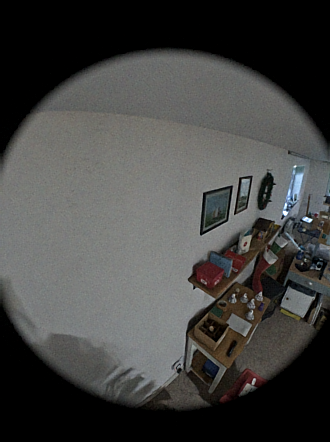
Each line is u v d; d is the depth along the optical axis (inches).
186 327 46.57
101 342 24.49
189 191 28.15
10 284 13.49
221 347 41.31
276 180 67.45
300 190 148.98
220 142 30.12
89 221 17.75
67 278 17.78
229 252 41.66
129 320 27.64
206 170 29.69
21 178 12.13
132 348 30.99
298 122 16.03
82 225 17.33
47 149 12.86
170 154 22.73
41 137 12.18
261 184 53.96
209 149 28.44
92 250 19.04
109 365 27.66
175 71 7.61
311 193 174.05
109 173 17.64
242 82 8.42
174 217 27.51
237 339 43.05
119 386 32.52
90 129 14.78
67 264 17.35
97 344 24.00
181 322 42.88
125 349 29.49
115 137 16.76
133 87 9.63
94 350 23.91
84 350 22.45
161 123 20.07
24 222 13.30
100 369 26.25
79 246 17.77
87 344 22.56
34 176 12.83
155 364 40.98
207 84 9.28
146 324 31.65
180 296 37.65
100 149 16.13
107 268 21.29
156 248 26.77
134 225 22.22
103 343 24.87
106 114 15.28
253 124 21.14
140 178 20.60
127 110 15.03
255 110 14.31
